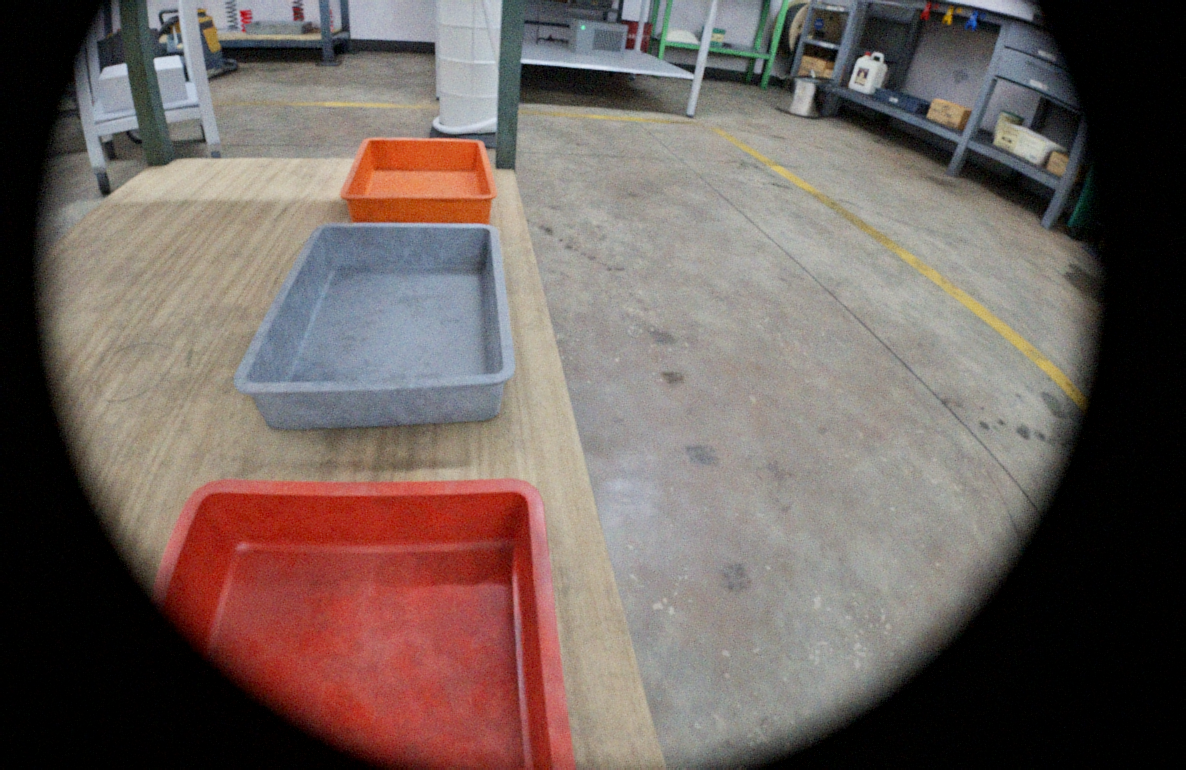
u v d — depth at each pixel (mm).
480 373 448
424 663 241
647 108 2775
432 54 3800
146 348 419
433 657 245
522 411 419
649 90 3336
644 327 932
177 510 293
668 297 1036
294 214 690
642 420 727
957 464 692
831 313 1051
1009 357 966
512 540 310
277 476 333
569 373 798
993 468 685
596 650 262
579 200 1455
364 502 276
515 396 434
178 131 1668
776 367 869
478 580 288
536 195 1452
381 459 360
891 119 3487
